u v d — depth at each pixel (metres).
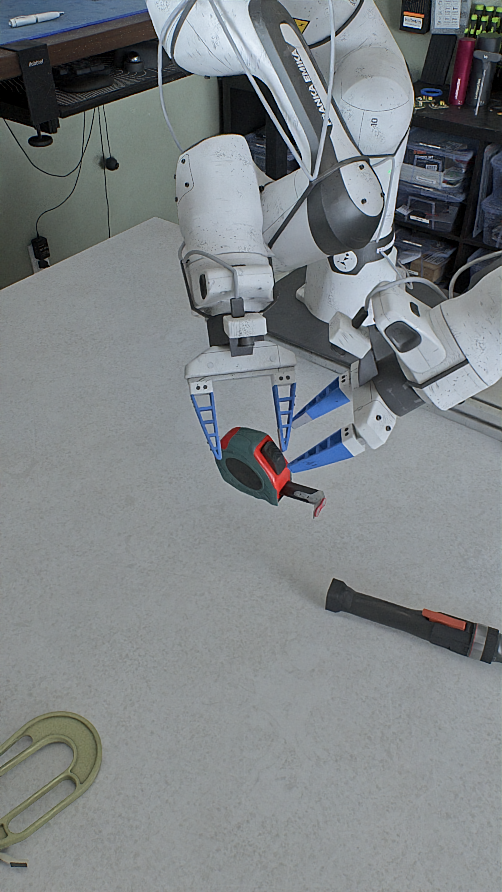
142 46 1.687
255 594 0.825
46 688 0.739
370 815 0.644
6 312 1.298
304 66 0.718
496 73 2.608
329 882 0.605
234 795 0.657
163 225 1.571
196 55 0.746
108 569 0.854
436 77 2.687
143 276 1.398
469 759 0.681
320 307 1.180
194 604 0.815
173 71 1.686
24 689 0.738
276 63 0.709
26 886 0.605
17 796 0.659
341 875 0.609
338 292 1.147
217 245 0.714
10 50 1.367
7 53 1.359
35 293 1.350
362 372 0.670
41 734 0.689
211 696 0.730
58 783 0.660
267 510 0.925
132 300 1.329
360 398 0.682
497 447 1.015
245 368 0.736
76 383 1.135
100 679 0.746
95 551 0.875
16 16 1.587
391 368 0.664
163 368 1.165
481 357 0.619
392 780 0.667
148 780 0.668
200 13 0.723
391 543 0.882
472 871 0.611
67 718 0.703
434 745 0.691
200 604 0.815
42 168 2.405
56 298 1.336
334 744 0.692
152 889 0.602
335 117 0.733
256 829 0.636
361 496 0.943
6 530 0.902
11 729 0.706
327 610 0.808
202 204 0.716
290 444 1.022
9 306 1.314
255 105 3.018
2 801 0.656
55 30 1.490
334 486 0.957
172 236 1.530
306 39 0.937
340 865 0.614
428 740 0.695
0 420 1.066
